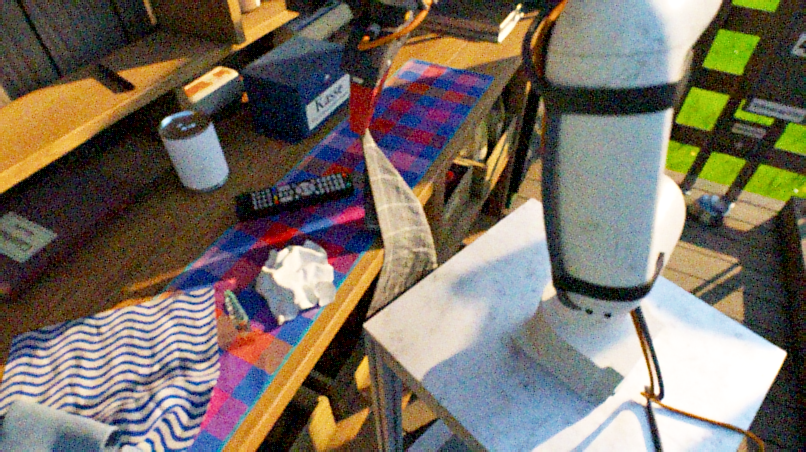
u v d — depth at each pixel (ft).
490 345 2.020
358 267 2.127
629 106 0.852
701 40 5.826
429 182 2.562
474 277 2.287
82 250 2.184
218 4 2.498
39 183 2.416
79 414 1.617
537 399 1.847
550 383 1.896
